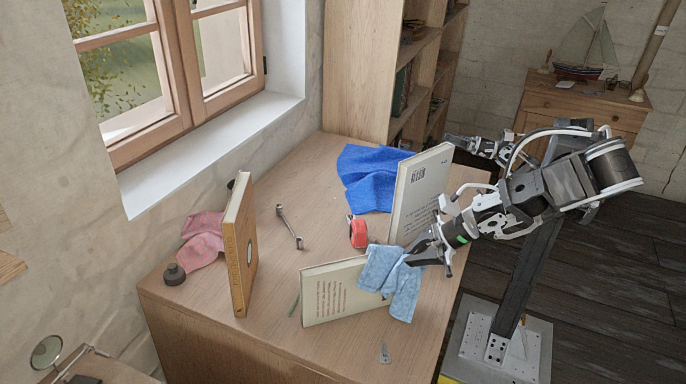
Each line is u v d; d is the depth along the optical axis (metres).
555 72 2.789
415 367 0.896
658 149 2.929
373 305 1.011
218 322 0.969
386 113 1.689
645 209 2.945
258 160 1.471
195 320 1.009
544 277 2.344
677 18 2.532
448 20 2.348
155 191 1.114
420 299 1.051
